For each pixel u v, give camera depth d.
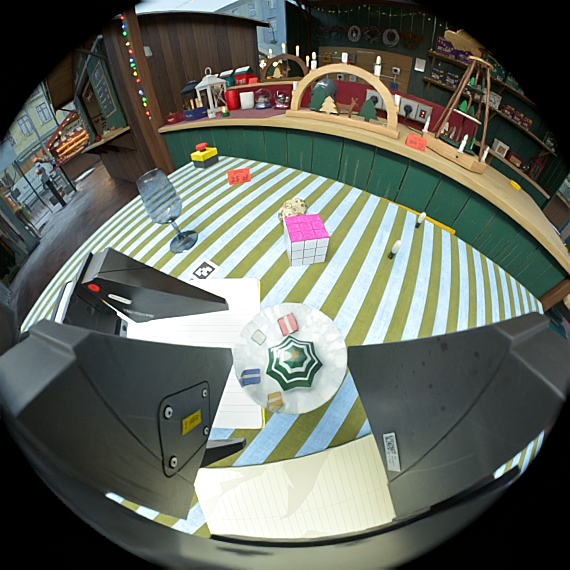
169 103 1.394
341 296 0.271
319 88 0.435
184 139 0.860
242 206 0.404
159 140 0.935
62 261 1.496
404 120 0.581
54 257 1.582
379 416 0.055
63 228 2.030
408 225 0.357
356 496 0.116
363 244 0.327
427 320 0.239
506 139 0.760
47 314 0.263
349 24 0.795
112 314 0.108
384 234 0.341
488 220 0.352
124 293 0.097
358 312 0.256
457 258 0.303
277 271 0.301
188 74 1.284
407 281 0.279
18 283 1.396
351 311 0.257
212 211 0.403
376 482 0.122
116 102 0.956
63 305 0.066
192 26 0.789
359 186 0.594
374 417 0.059
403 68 0.968
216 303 0.129
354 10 0.606
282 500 0.122
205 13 0.680
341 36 0.973
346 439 0.166
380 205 0.397
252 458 0.159
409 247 0.321
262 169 0.512
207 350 0.071
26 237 1.613
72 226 1.975
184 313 0.133
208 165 0.554
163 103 1.339
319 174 0.651
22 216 1.574
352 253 0.316
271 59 0.611
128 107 1.057
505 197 0.284
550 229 0.227
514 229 0.293
